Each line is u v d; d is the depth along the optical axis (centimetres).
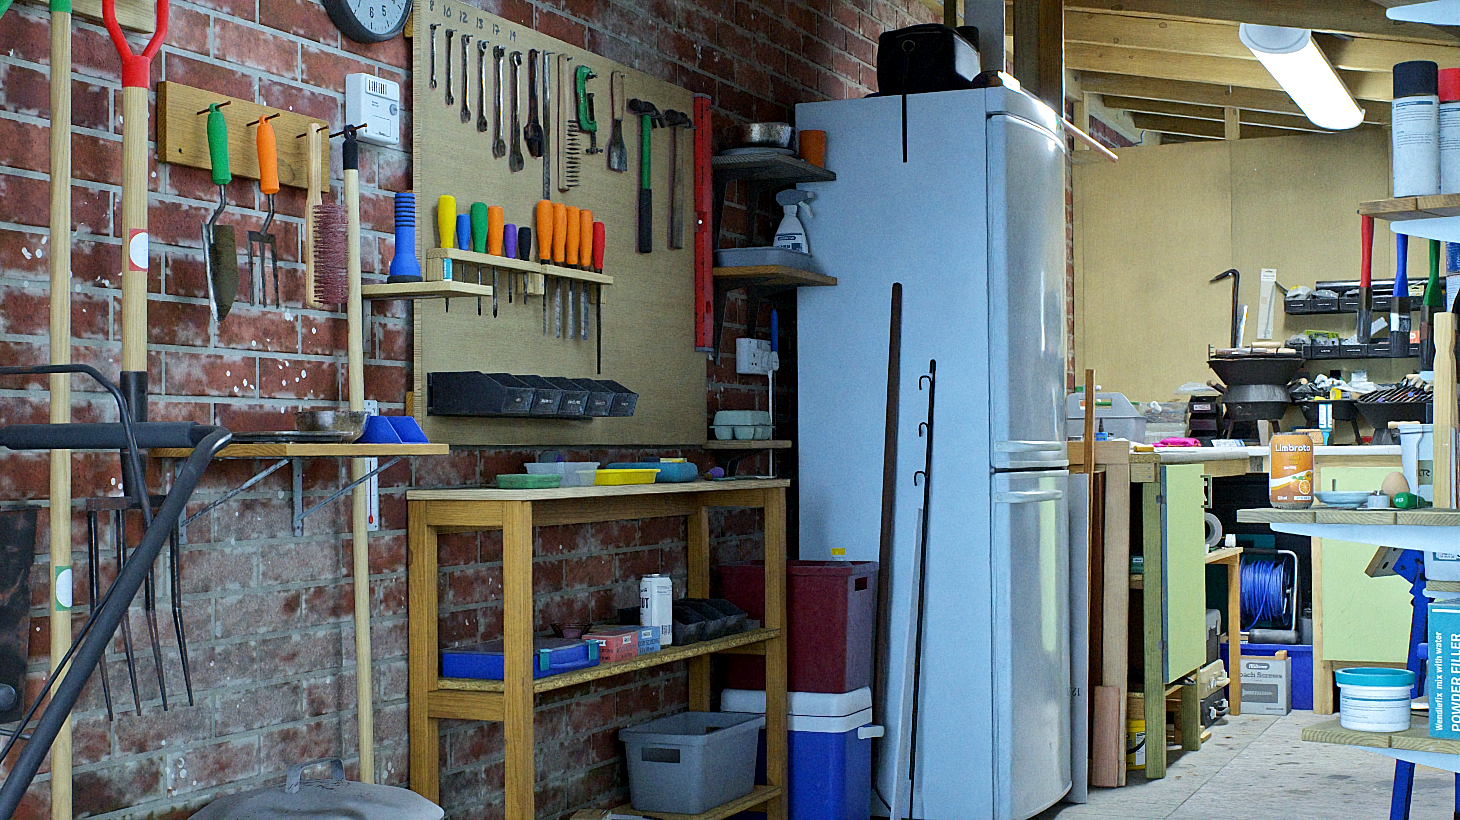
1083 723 531.9
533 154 383.8
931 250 486.1
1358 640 693.7
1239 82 713.4
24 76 264.9
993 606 478.9
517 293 378.0
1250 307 771.4
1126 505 564.9
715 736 413.3
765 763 457.7
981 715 479.2
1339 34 630.7
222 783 301.0
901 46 494.9
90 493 275.6
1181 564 587.2
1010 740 476.5
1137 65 728.8
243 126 305.0
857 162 494.4
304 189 321.0
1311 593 751.9
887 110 491.4
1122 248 792.4
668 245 440.8
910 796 476.0
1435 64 279.9
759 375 497.8
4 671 253.1
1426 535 286.3
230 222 304.9
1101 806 525.4
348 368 333.6
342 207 314.0
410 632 347.9
